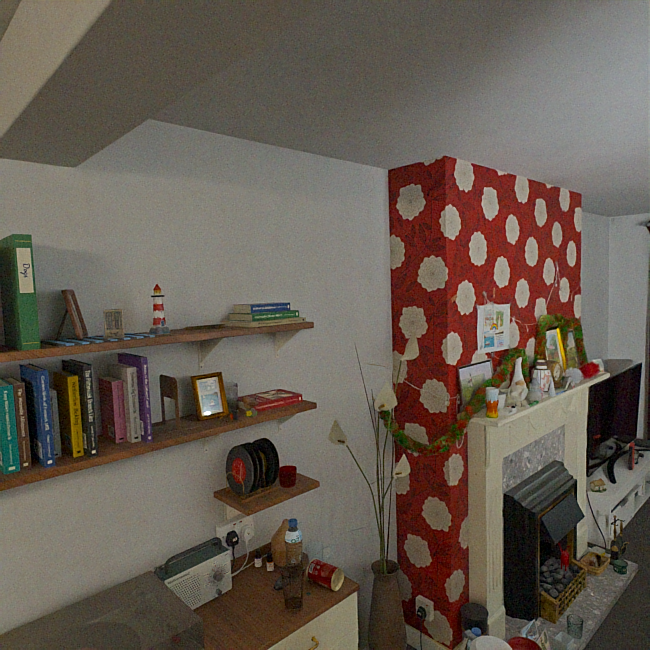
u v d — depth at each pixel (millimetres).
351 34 1076
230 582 1690
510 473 2624
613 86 1420
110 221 1490
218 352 1764
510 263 2581
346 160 2165
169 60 776
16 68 965
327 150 1994
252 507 1628
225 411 1653
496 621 2385
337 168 2137
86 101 929
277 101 1450
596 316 4423
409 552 2465
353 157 2118
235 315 1733
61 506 1424
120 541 1545
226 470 1773
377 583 2196
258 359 1885
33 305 1168
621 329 4578
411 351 2165
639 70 1314
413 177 2264
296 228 1991
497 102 1519
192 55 762
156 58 768
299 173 1992
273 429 1947
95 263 1465
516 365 2496
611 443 3817
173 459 1659
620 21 1057
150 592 1619
